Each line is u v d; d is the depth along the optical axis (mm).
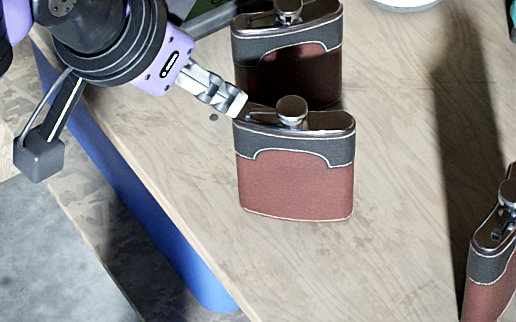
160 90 802
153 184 1129
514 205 935
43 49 1255
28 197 2253
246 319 1708
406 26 1243
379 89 1190
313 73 1134
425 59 1213
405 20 1249
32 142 792
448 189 1110
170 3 792
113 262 1778
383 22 1248
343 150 1022
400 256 1066
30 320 2085
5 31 681
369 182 1119
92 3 721
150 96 1197
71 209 1842
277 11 1077
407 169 1127
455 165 1127
